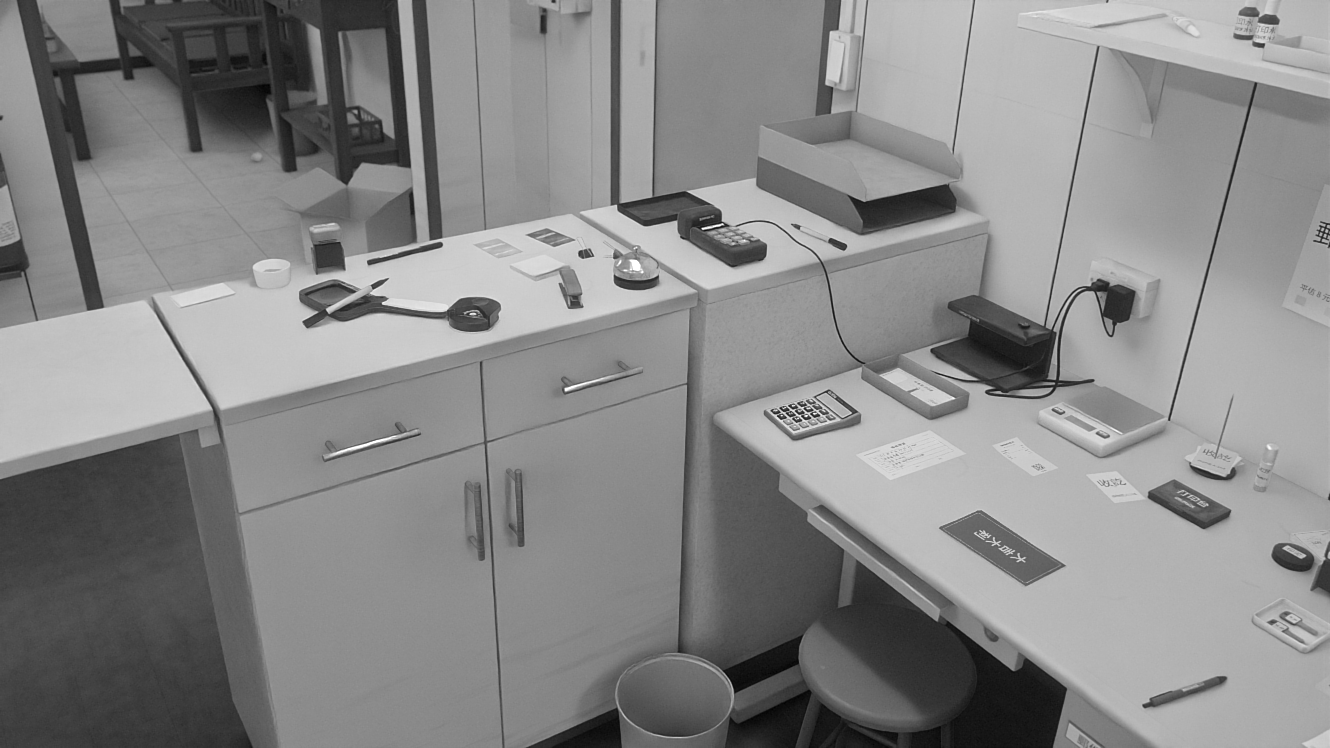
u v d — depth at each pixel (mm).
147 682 2479
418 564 1900
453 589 1963
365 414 1730
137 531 2965
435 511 1875
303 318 1841
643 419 2045
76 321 1820
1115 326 2150
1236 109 1852
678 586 2277
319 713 1911
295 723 1892
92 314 1844
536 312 1878
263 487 1685
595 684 2259
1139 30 1771
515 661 2113
